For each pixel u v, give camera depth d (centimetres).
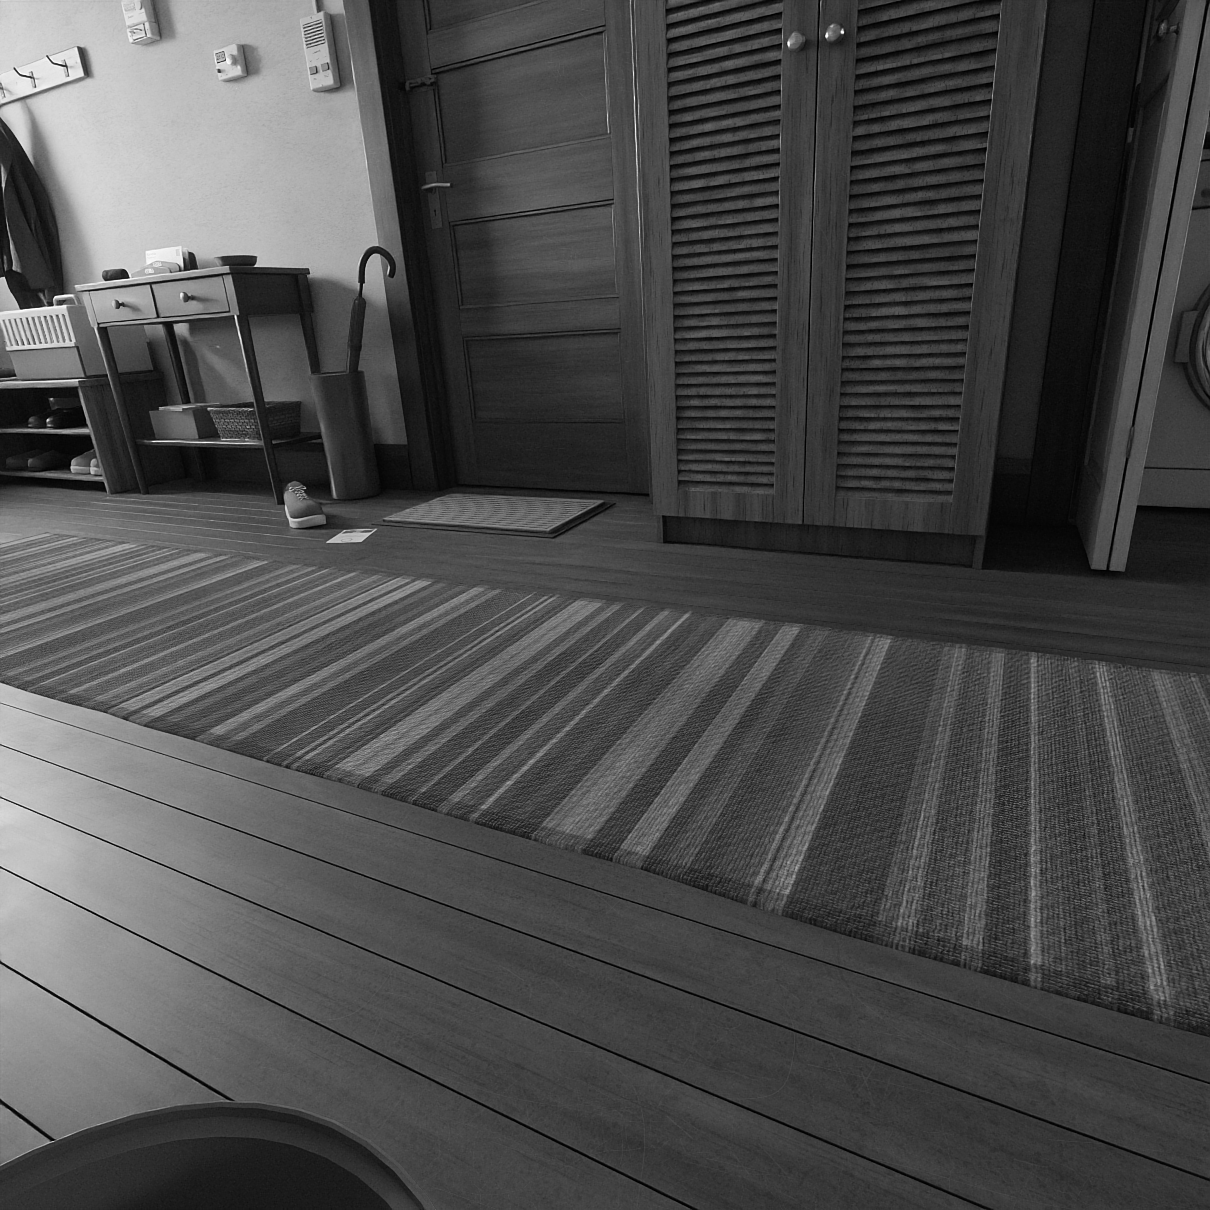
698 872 83.4
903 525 172.9
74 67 298.2
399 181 252.1
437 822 95.4
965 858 83.0
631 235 231.4
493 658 139.9
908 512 171.4
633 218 229.5
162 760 113.6
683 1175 54.7
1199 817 87.0
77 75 298.9
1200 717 106.8
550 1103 60.3
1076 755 99.9
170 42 275.7
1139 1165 53.5
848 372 168.3
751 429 182.6
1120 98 164.0
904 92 146.5
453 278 264.4
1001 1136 55.9
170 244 309.2
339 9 241.4
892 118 149.4
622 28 213.4
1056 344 183.7
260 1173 33.4
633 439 253.6
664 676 128.8
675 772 101.8
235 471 334.1
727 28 157.2
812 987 69.1
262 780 106.9
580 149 229.9
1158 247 140.0
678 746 107.8
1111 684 117.1
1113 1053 61.6
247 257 262.9
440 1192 54.7
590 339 250.1
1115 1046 62.0
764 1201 52.8
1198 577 158.0
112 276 288.8
